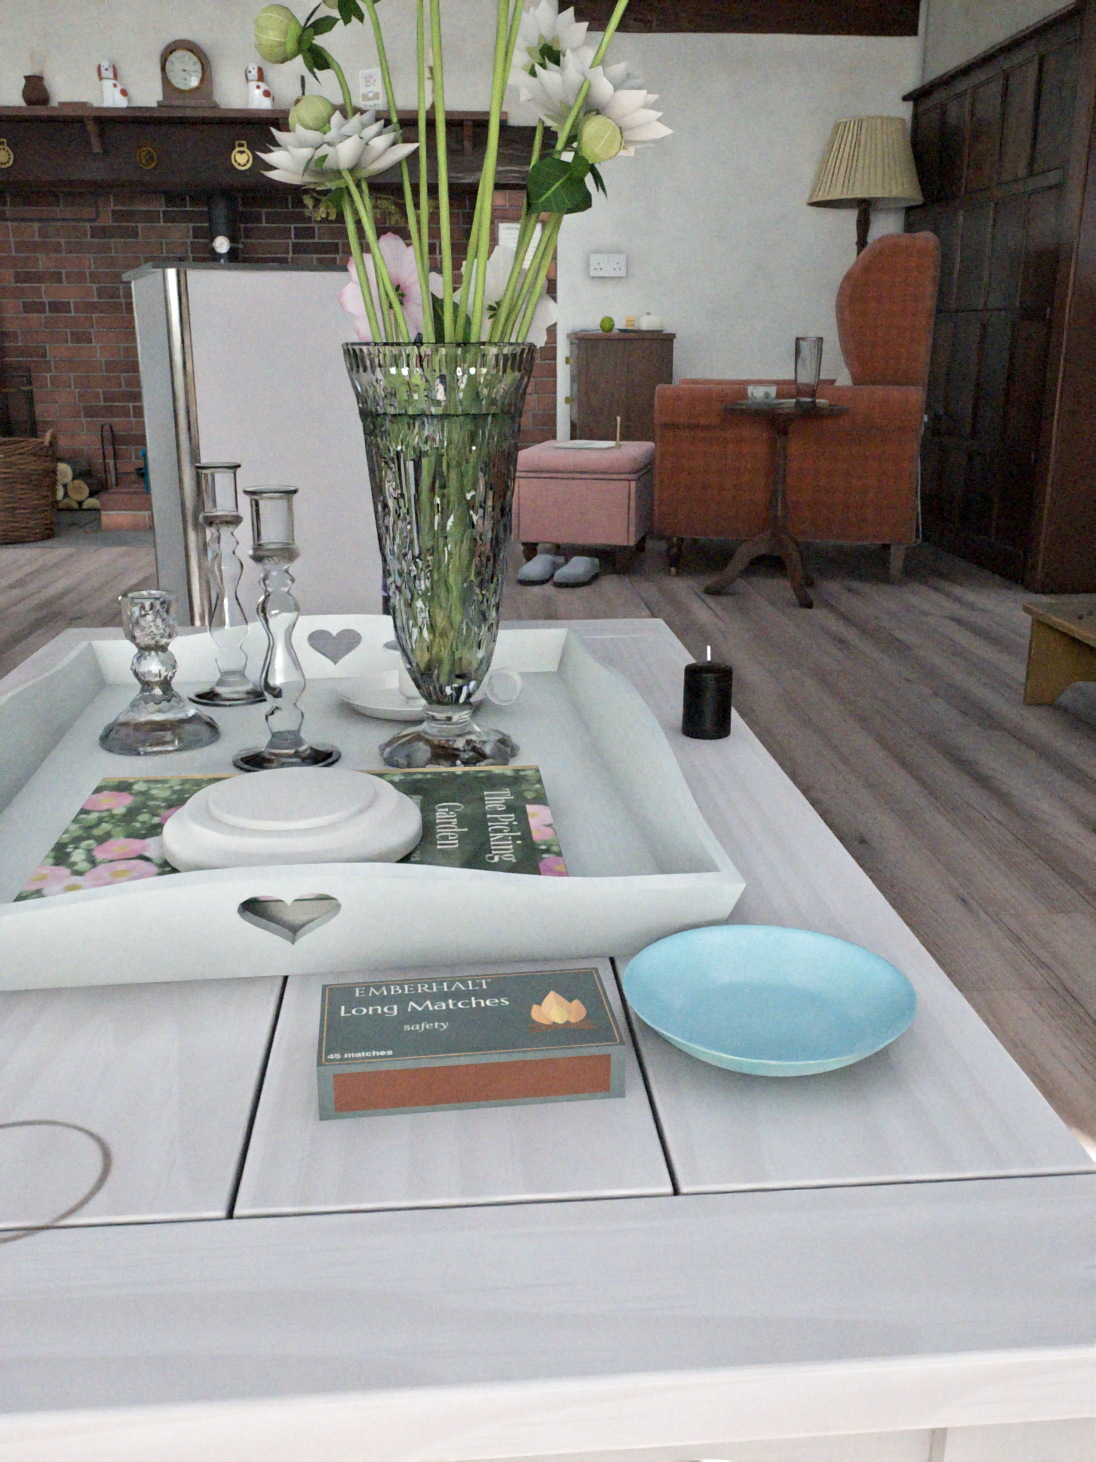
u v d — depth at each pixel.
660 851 0.683
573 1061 0.481
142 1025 0.540
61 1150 0.457
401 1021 0.498
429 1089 0.476
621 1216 0.422
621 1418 0.360
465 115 4.933
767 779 0.841
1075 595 4.059
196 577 1.928
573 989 0.523
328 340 1.917
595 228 5.235
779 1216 0.422
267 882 0.550
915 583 4.259
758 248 5.295
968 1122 0.473
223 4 4.927
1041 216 4.059
